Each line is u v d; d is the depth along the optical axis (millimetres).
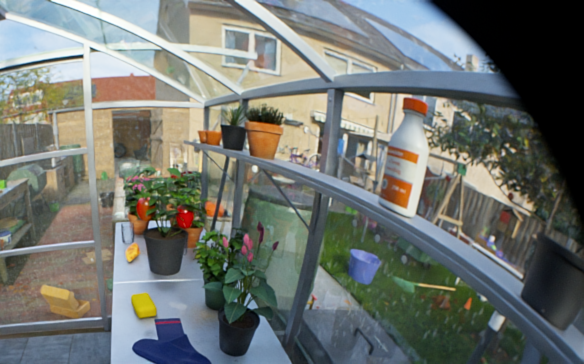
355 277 3210
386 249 4202
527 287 140
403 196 292
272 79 6151
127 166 4863
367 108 6324
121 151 13347
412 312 2740
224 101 1105
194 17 4978
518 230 3448
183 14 5414
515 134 861
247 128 672
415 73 238
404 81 267
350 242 4170
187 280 1243
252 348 920
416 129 233
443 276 3578
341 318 1207
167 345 909
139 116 12846
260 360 880
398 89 297
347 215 5703
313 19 4794
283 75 6026
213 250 963
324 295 2903
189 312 1066
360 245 4162
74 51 1151
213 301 1051
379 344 1072
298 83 561
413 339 2364
